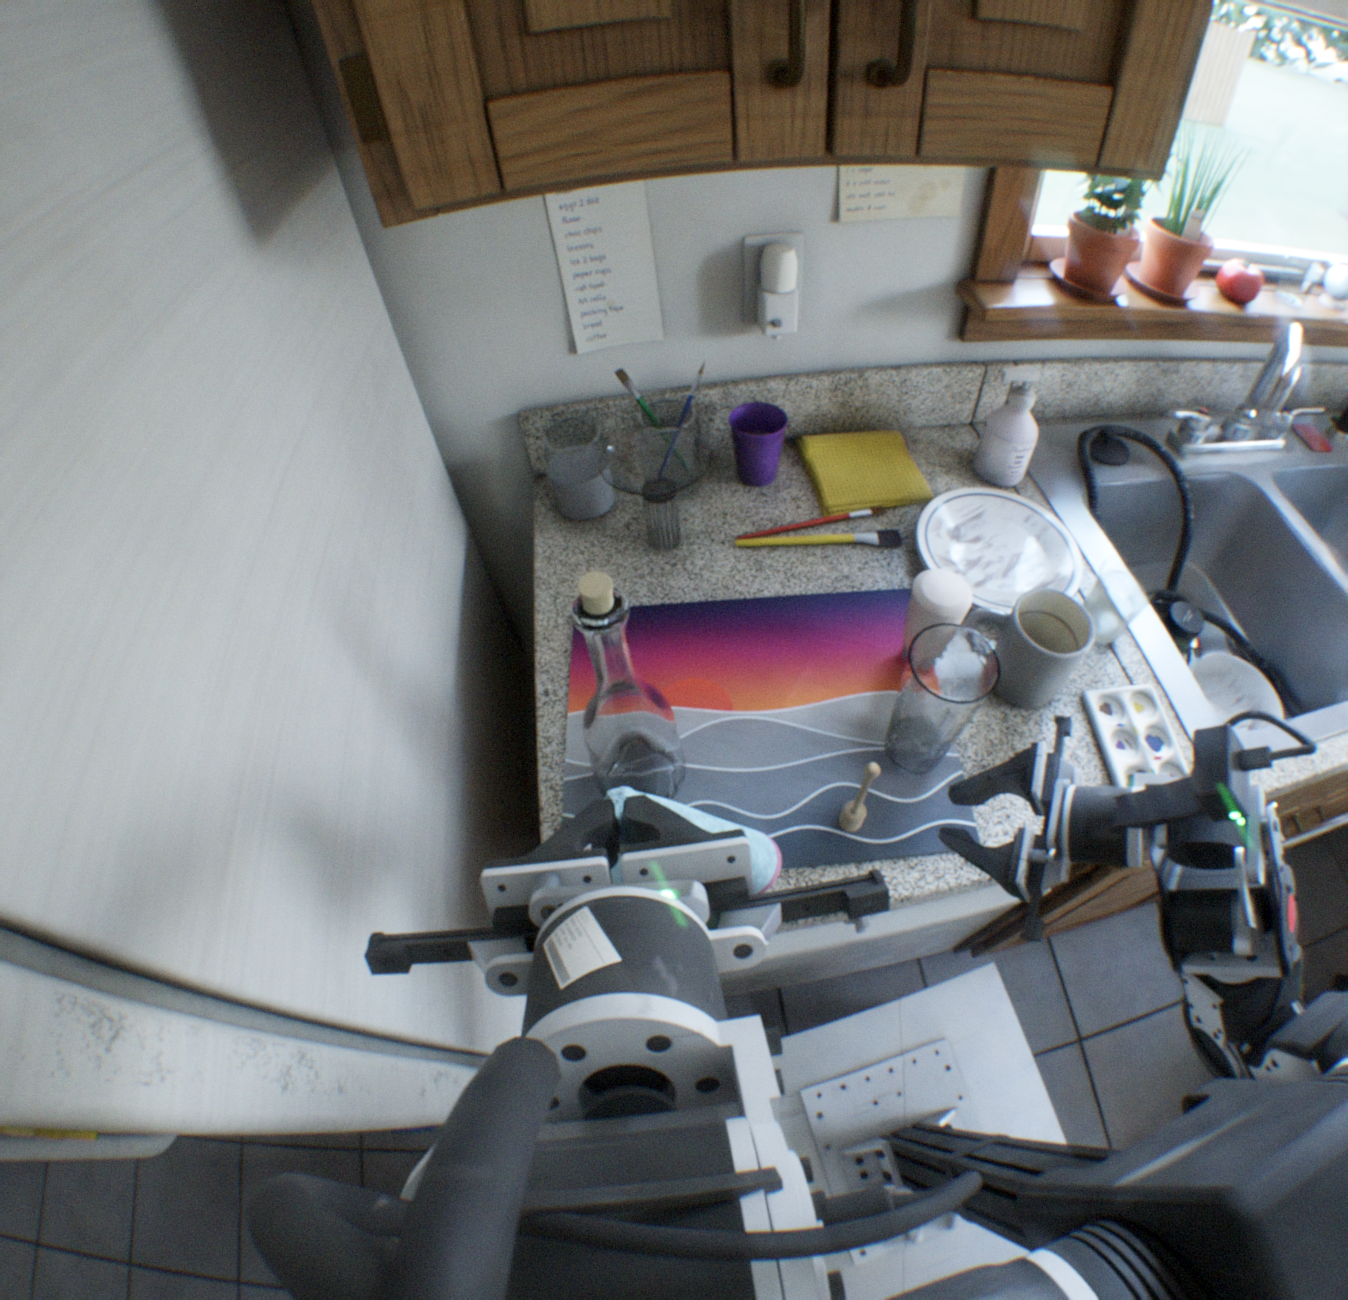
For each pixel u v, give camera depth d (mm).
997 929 1042
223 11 309
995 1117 746
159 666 269
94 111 214
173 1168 1086
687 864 216
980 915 924
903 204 658
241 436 360
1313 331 784
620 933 169
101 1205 1018
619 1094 141
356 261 561
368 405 577
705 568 778
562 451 756
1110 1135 1025
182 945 247
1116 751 591
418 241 636
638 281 711
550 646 730
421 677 640
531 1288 81
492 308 715
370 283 597
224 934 278
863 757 618
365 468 558
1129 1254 176
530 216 635
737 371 827
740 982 1061
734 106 318
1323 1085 191
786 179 631
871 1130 753
